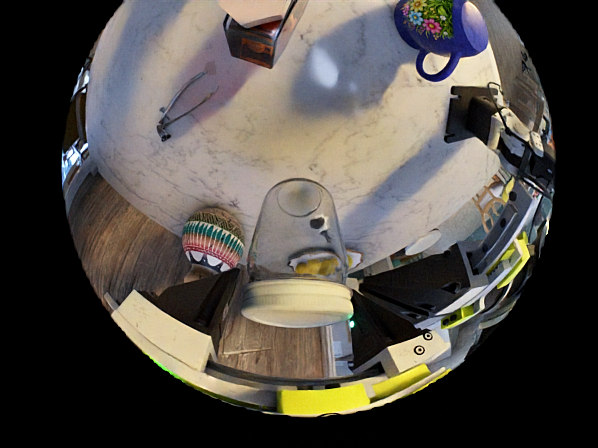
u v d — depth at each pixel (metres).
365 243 0.514
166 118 0.226
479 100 0.194
